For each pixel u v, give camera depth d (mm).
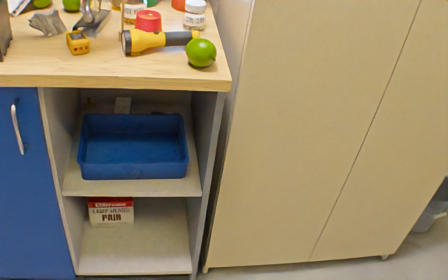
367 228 1445
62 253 1187
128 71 817
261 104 1002
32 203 1029
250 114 1017
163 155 1230
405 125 1129
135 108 1398
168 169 1133
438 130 1166
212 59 844
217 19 1253
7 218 1052
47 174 971
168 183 1149
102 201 1375
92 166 1073
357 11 871
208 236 1364
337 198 1303
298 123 1061
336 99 1028
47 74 770
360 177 1246
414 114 1106
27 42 857
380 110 1076
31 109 843
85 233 1423
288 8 844
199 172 1205
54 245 1156
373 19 889
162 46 892
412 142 1181
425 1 874
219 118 969
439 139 1193
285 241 1408
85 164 1056
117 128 1271
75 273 1300
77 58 830
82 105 1367
